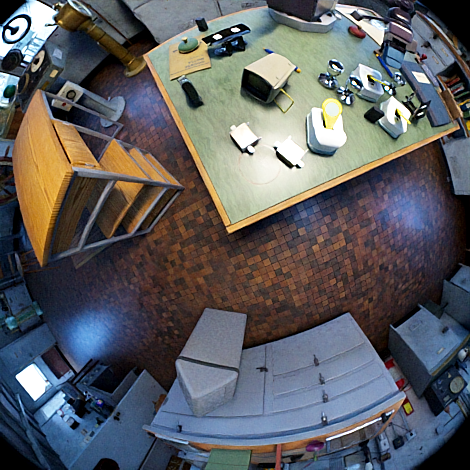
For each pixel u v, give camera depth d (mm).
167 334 1609
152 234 1434
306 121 335
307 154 357
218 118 381
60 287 2001
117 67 1226
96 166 521
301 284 1262
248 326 1408
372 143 311
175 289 1480
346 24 200
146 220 1353
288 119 350
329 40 253
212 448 517
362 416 324
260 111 359
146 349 1742
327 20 193
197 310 1475
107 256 1595
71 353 2569
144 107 1261
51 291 2147
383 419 239
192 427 668
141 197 1120
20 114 670
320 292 1241
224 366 811
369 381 507
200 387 658
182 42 317
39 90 390
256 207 402
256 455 476
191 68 358
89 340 2083
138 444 863
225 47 327
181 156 1277
